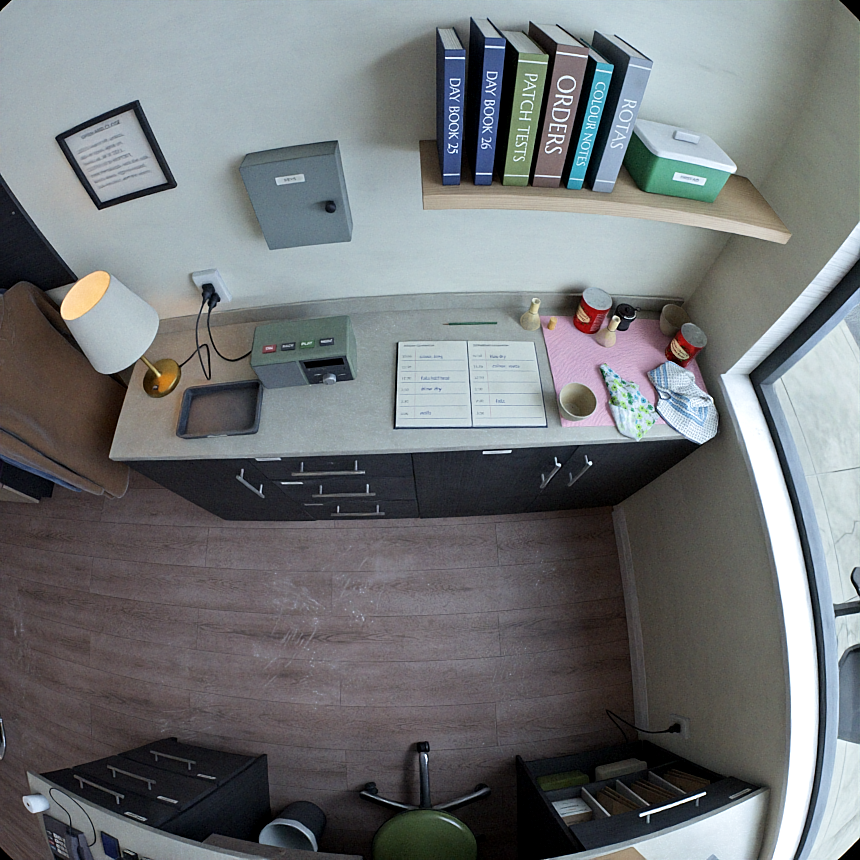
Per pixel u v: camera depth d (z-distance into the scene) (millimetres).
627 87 458
